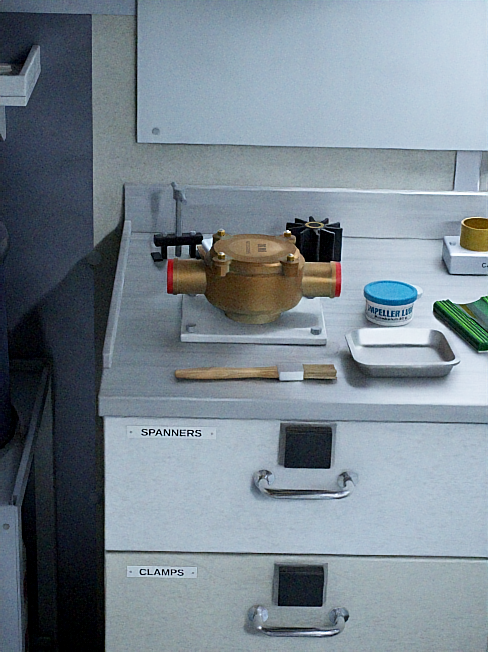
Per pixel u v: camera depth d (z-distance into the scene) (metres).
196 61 2.389
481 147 2.450
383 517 2.042
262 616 2.085
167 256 2.401
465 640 2.120
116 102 2.425
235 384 1.980
